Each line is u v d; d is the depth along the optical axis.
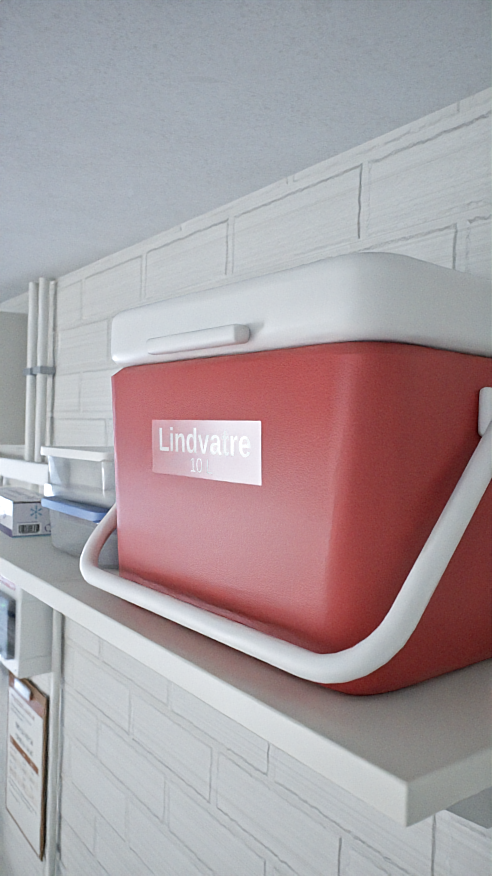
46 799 1.333
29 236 1.037
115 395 0.560
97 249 1.102
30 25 0.489
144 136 0.669
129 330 0.541
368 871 0.650
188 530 0.481
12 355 1.416
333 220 0.703
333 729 0.339
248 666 0.427
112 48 0.515
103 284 1.157
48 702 1.333
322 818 0.702
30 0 0.460
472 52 0.506
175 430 0.489
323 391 0.371
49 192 0.838
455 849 0.571
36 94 0.591
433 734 0.337
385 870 0.633
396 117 0.613
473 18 0.465
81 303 1.232
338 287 0.362
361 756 0.312
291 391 0.391
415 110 0.599
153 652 0.467
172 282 0.969
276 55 0.518
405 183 0.627
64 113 0.625
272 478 0.407
